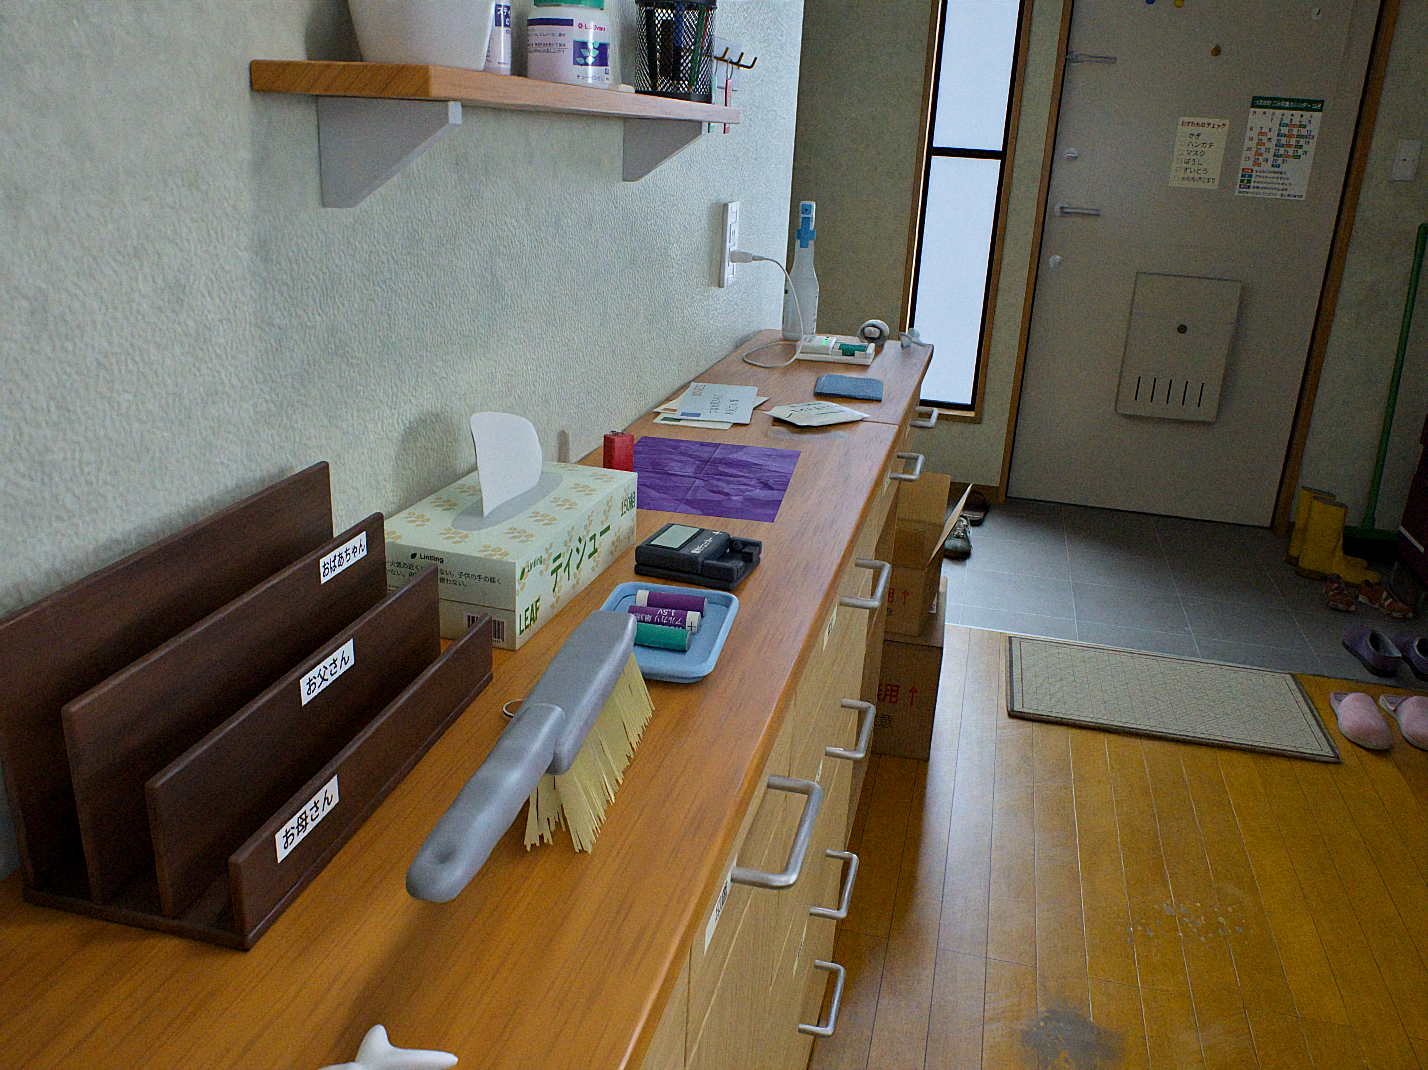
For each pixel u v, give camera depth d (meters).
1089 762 2.331
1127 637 2.945
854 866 1.287
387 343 0.770
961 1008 1.644
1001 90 3.672
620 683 0.637
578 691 0.562
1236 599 3.239
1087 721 2.479
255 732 0.509
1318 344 3.583
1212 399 3.717
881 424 1.384
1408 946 1.815
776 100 1.878
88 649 0.494
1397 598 3.303
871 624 1.986
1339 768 2.353
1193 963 1.758
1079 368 3.862
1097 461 3.944
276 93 0.618
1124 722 2.483
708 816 0.574
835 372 1.676
